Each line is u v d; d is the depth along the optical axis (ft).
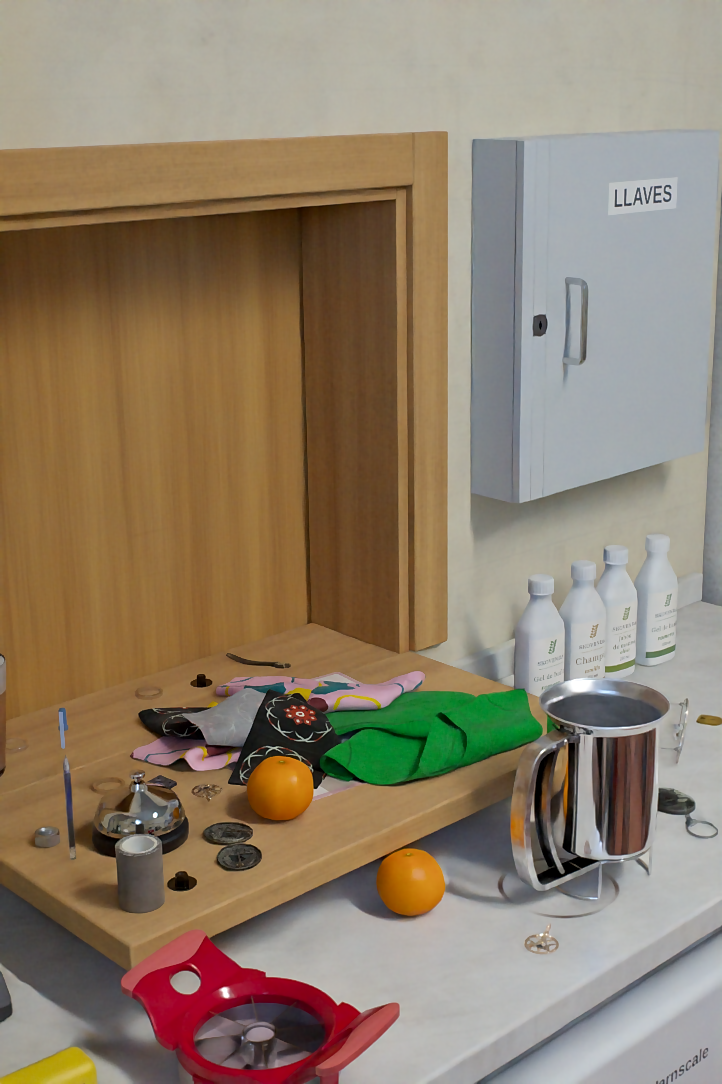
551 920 4.329
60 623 5.278
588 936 4.245
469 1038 3.798
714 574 6.990
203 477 5.584
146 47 4.464
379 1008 3.600
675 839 4.782
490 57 5.443
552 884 4.397
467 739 4.794
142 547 5.456
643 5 5.964
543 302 5.520
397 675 5.518
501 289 5.500
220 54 4.647
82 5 4.294
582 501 6.319
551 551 6.243
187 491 5.546
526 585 6.174
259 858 4.215
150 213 4.579
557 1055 4.177
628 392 5.974
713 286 6.659
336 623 5.965
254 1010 3.758
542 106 5.680
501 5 5.430
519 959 4.138
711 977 4.540
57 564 5.222
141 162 4.475
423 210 5.300
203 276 5.406
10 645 5.156
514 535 6.060
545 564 6.232
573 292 5.625
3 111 4.193
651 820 4.410
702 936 4.410
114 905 3.986
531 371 5.550
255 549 5.826
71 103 4.331
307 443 5.872
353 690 5.158
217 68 4.650
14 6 4.154
